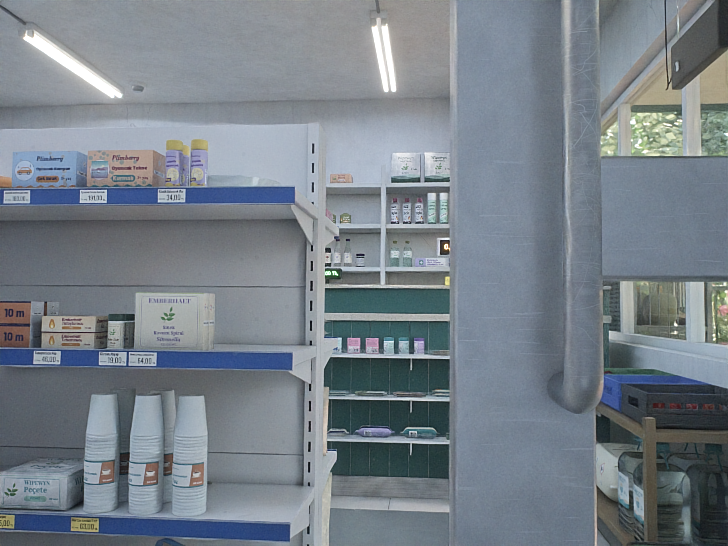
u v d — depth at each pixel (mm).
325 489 2037
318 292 1701
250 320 1705
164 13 3833
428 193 5006
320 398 1738
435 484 3260
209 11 3802
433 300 3303
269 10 3783
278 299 1701
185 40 4221
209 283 1721
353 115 5388
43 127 5631
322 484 1864
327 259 5035
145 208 1533
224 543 1679
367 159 5356
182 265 1730
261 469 1681
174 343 1430
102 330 1483
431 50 4351
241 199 1412
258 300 1706
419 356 3192
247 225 1720
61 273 1760
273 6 3732
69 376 1741
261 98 5386
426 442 3165
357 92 5216
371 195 5336
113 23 3975
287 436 1679
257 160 1728
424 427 3236
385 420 3303
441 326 3304
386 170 5337
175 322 1432
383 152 5347
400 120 5349
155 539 1696
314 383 1670
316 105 5421
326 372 3344
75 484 1468
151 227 1744
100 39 4216
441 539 2687
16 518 1418
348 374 3333
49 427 1739
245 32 4090
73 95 5350
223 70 4753
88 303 1748
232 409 1696
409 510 3073
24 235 1775
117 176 1464
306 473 1659
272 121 5448
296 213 1481
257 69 4727
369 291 3335
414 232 5265
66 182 1473
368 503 3178
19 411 1749
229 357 1395
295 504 1504
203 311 1429
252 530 1370
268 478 1678
